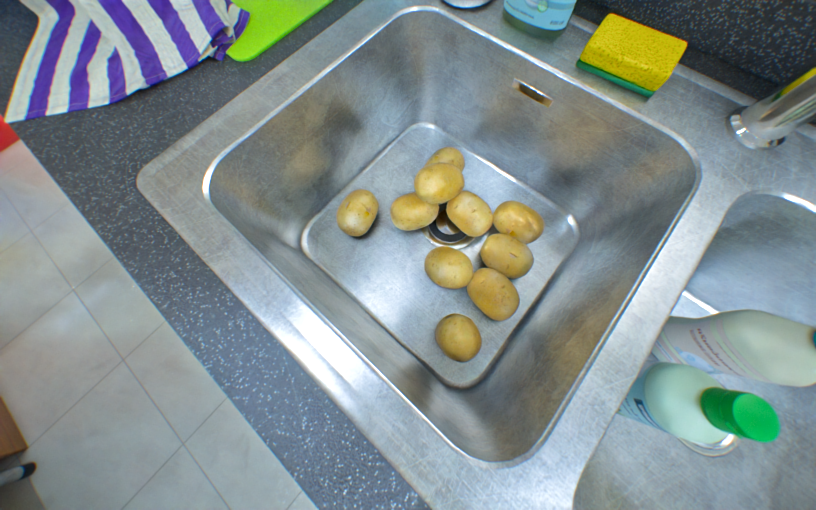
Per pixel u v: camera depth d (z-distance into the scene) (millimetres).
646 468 365
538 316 393
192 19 362
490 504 198
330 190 488
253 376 233
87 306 1123
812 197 269
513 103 402
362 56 373
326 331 241
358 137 462
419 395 260
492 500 199
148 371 1035
